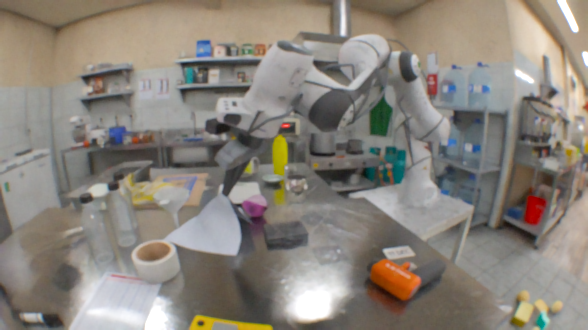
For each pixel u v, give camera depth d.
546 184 2.116
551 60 1.848
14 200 1.152
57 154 2.572
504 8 1.443
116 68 2.410
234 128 0.477
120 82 2.689
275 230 0.578
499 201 1.867
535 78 1.714
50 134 2.424
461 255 1.603
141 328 0.254
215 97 3.071
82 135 2.261
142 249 0.412
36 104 1.992
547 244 1.325
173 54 2.810
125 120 2.819
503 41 1.605
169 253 0.404
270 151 3.399
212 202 0.612
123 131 2.448
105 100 2.677
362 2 3.018
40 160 1.718
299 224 0.611
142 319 0.273
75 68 2.420
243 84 2.863
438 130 0.782
